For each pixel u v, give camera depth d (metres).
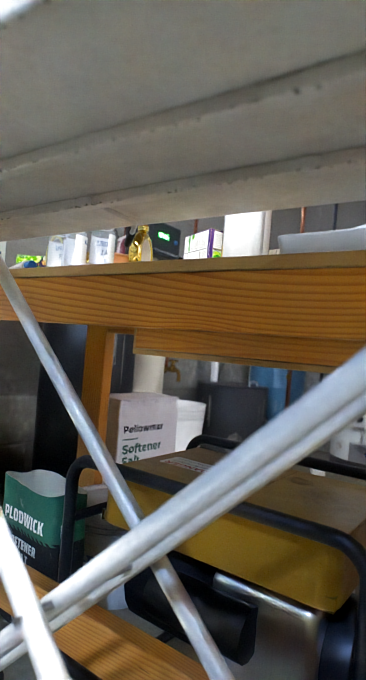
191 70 0.301
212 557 0.772
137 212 0.638
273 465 0.407
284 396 3.179
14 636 0.444
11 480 1.069
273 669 0.752
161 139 0.406
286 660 0.740
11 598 0.394
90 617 0.799
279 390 3.178
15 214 0.670
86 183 0.537
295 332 0.603
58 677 0.367
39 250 1.942
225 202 0.563
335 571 0.662
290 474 1.002
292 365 0.651
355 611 0.767
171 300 0.724
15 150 0.458
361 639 0.583
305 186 0.487
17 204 0.648
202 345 0.732
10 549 0.414
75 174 0.511
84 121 0.385
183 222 2.742
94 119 0.380
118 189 0.549
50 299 0.899
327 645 0.740
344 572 0.673
